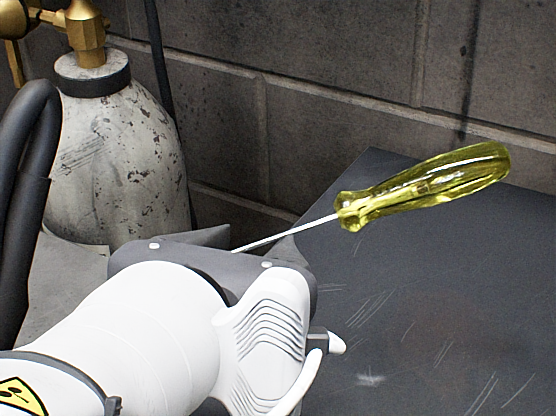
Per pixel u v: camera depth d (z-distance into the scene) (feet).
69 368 0.997
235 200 3.910
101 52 3.009
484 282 2.423
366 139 3.330
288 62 3.329
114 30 3.730
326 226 2.657
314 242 2.593
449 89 3.024
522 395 2.080
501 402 2.064
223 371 1.332
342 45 3.159
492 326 2.277
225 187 3.893
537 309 2.326
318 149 3.483
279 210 3.804
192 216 3.792
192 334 1.261
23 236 1.673
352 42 3.129
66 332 1.137
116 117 3.016
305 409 2.062
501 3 2.759
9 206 1.668
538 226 2.628
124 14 3.659
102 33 2.966
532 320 2.292
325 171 3.526
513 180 3.084
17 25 3.056
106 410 0.978
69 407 0.918
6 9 3.014
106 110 3.005
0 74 4.311
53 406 0.898
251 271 1.528
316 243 2.589
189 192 3.743
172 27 3.545
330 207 2.739
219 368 1.333
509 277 2.437
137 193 3.090
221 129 3.709
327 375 2.150
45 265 2.992
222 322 1.312
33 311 2.799
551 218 2.660
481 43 2.868
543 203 2.725
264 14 3.268
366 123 3.289
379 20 3.023
